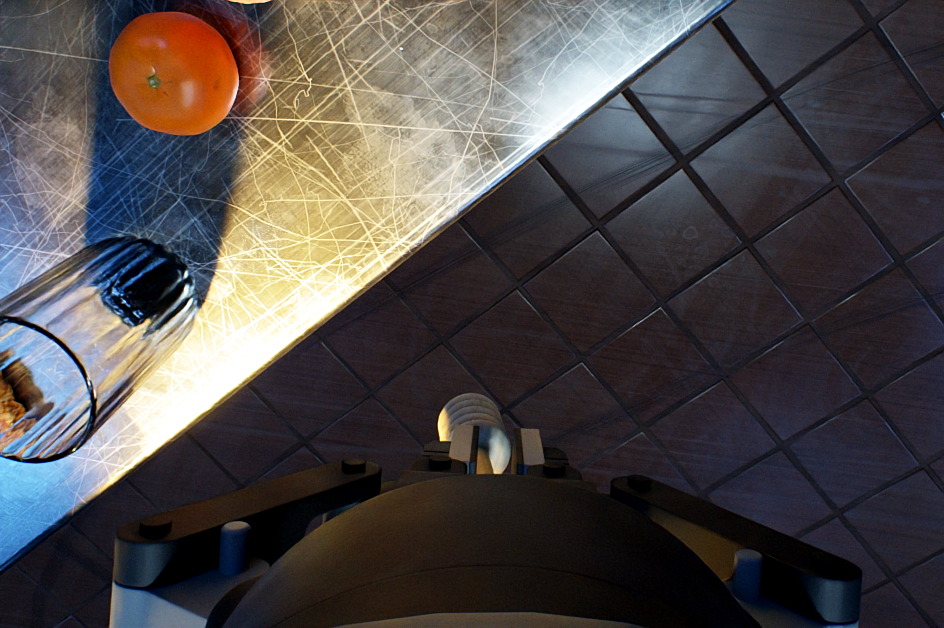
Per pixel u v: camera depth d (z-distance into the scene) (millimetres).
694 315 1393
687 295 1383
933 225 1313
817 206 1319
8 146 421
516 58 386
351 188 412
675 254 1364
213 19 393
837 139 1286
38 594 1701
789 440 1450
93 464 476
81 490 482
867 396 1412
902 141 1277
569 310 1409
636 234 1360
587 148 1323
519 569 80
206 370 451
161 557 143
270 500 166
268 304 436
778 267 1355
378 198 413
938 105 1257
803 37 1244
